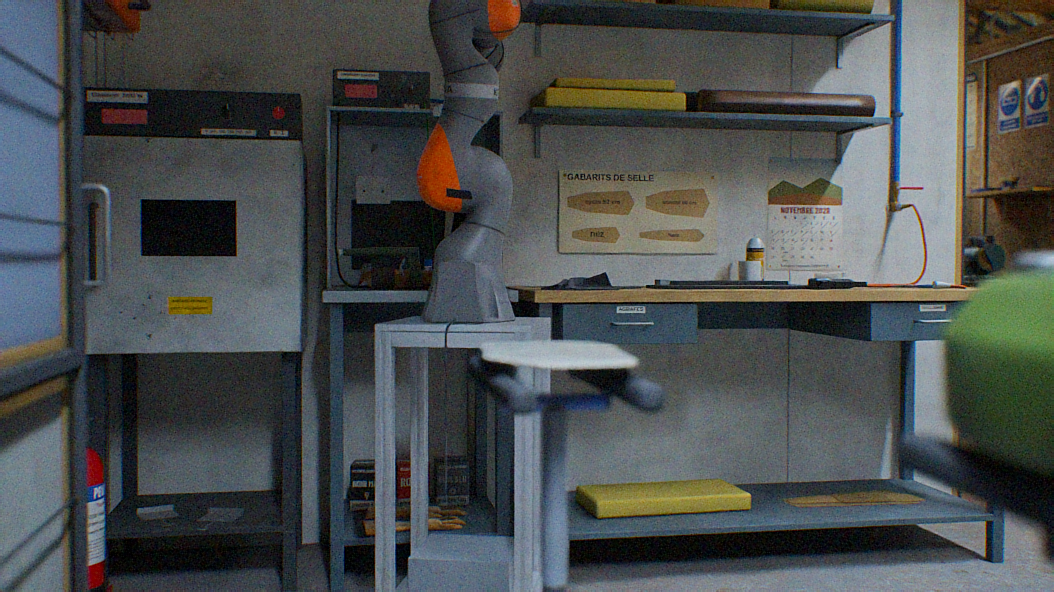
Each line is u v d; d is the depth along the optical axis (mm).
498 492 3174
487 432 3742
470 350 3723
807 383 3956
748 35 3873
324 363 3633
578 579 3236
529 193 3744
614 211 3795
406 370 3684
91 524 2627
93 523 2632
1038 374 645
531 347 1422
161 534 3041
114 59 3481
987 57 6628
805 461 3964
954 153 4036
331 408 3078
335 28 3606
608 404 1377
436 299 2534
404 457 3692
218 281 2976
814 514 3418
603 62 3778
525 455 2459
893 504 3560
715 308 3848
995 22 11638
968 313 762
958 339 756
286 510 3102
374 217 3617
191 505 3352
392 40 3641
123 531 3027
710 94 3599
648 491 3482
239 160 2976
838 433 3984
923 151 4012
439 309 2533
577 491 3549
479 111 2565
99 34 3400
